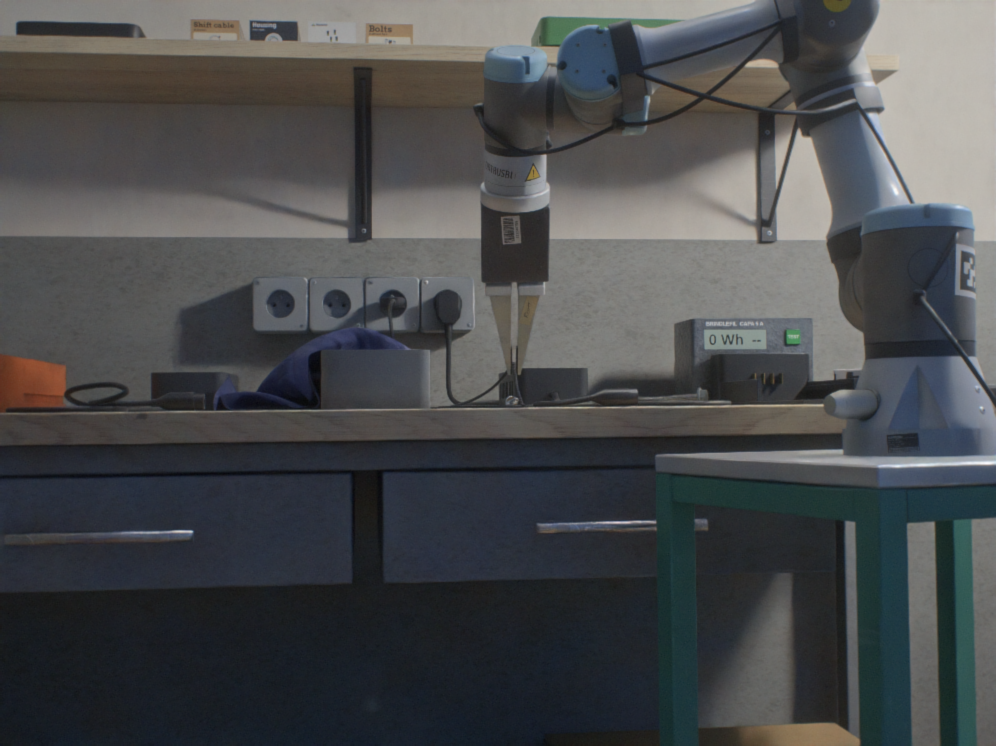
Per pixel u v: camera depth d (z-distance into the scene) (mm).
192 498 1185
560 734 1624
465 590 1772
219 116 1757
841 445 1263
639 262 1817
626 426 1204
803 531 1251
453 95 1718
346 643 1751
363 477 1762
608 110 1130
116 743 1711
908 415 990
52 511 1170
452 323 1708
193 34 1591
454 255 1787
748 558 1243
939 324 945
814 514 895
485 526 1215
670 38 1078
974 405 984
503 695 1773
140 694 1717
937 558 1219
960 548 1203
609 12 1825
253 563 1189
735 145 1840
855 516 852
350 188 1774
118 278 1733
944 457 957
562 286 1803
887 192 1132
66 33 1512
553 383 1453
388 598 1760
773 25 1050
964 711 1198
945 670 1208
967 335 1002
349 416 1174
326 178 1771
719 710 1807
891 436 985
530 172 1233
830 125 1144
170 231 1744
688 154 1831
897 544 836
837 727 1644
